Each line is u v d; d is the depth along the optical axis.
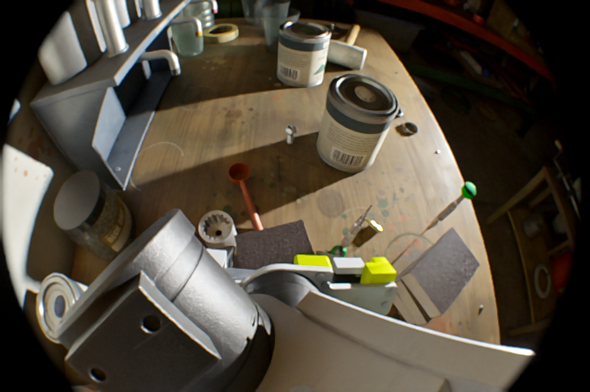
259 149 0.435
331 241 0.360
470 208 0.406
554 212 1.413
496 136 1.984
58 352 0.208
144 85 0.517
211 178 0.399
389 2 1.163
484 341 0.277
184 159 0.415
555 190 0.807
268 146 0.440
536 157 1.954
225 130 0.454
